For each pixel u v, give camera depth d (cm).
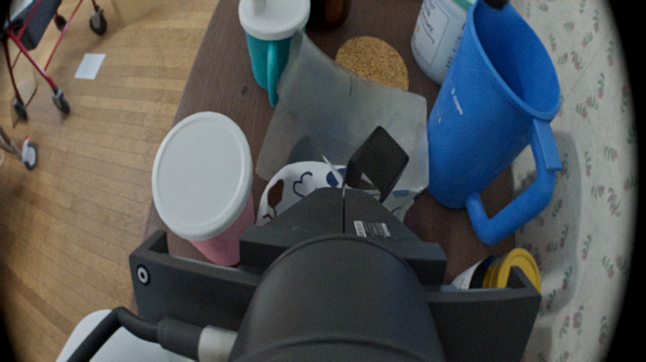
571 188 23.6
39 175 114.0
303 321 5.2
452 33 32.3
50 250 101.4
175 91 134.1
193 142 21.8
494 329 8.3
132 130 125.8
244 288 8.8
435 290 9.1
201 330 8.0
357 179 28.3
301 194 30.1
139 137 124.7
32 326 86.1
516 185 35.9
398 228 13.2
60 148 120.4
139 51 143.4
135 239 108.5
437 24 33.3
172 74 137.7
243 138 21.9
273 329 5.3
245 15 29.2
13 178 111.4
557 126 26.9
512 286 9.5
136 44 145.3
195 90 36.6
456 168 27.3
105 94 132.9
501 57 26.1
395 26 42.5
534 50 22.1
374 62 38.6
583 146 21.7
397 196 29.0
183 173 20.9
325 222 13.3
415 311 6.0
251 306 7.2
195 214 19.9
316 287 6.1
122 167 119.1
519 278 9.1
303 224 13.0
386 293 6.0
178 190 20.4
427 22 34.9
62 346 87.1
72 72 138.8
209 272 9.0
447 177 29.1
